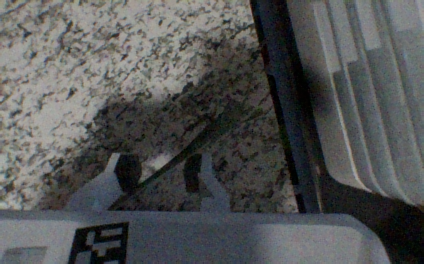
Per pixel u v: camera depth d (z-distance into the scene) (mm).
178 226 123
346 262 109
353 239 115
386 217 387
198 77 281
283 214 127
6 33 284
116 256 115
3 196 278
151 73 281
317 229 120
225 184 277
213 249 115
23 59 283
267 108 279
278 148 277
